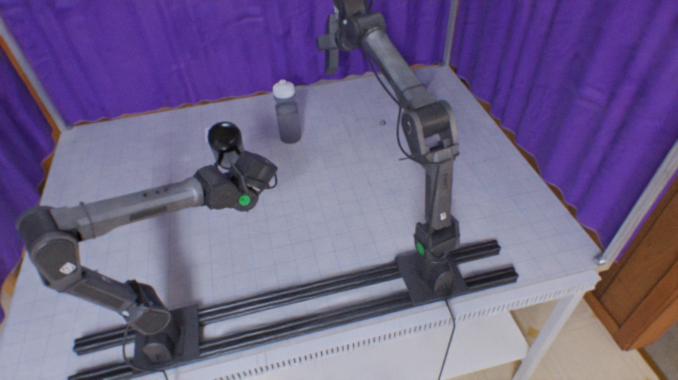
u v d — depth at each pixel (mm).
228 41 1556
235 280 1143
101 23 1418
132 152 1511
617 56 1016
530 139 1402
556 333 1412
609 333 1879
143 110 1658
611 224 1128
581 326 1907
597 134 1110
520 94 1410
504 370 1789
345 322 1038
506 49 1410
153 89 1618
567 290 1111
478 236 1211
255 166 859
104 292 788
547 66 1245
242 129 1576
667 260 1535
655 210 1537
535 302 1117
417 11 1664
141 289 884
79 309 1103
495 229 1225
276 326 1017
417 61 1818
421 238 968
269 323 1057
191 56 1575
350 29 978
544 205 1279
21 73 2018
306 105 1662
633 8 948
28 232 661
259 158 888
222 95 1706
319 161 1445
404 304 1046
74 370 998
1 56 1342
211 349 986
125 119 1642
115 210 719
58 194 1384
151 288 933
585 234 1202
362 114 1610
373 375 1565
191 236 1249
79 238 714
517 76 1386
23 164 1351
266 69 1656
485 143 1474
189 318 1033
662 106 927
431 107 847
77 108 1605
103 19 1412
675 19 866
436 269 1012
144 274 1167
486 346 1622
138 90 1602
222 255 1199
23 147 1354
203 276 1155
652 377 1754
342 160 1444
